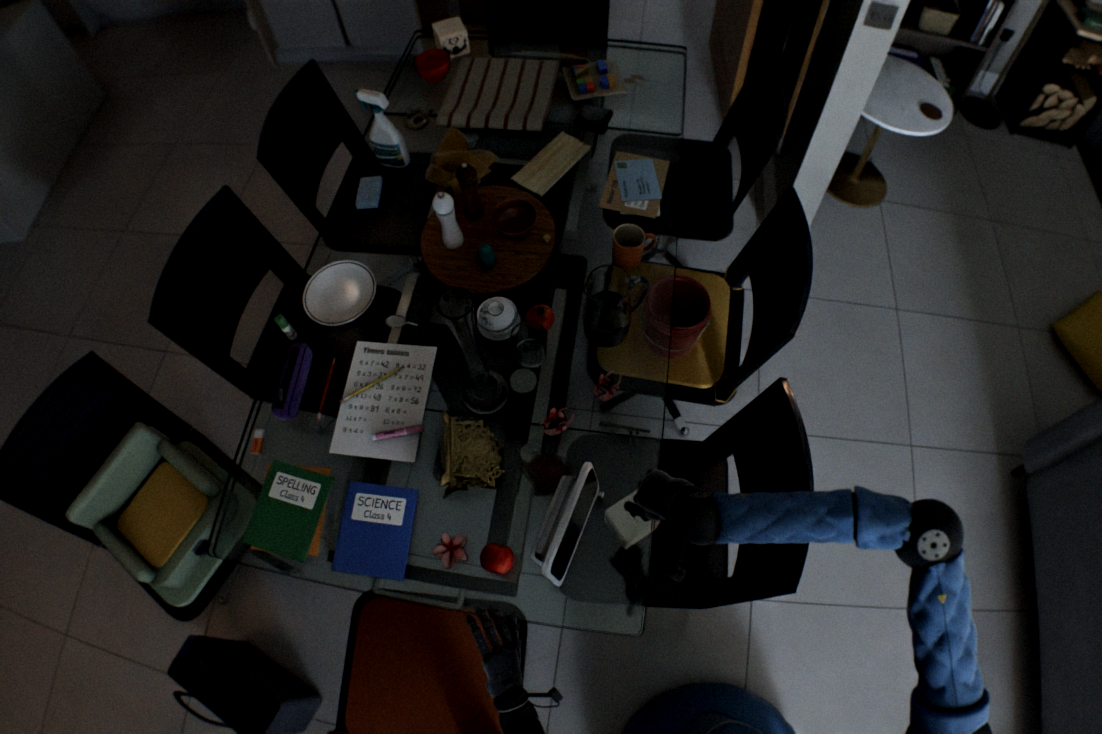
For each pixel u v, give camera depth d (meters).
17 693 1.695
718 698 1.627
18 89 2.526
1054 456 1.776
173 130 3.017
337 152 2.873
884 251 2.570
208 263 1.619
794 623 1.879
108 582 1.917
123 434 1.538
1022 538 1.971
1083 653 1.436
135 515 1.470
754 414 1.438
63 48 2.796
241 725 1.498
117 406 1.488
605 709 1.770
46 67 2.695
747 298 2.458
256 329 2.412
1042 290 2.479
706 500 0.805
